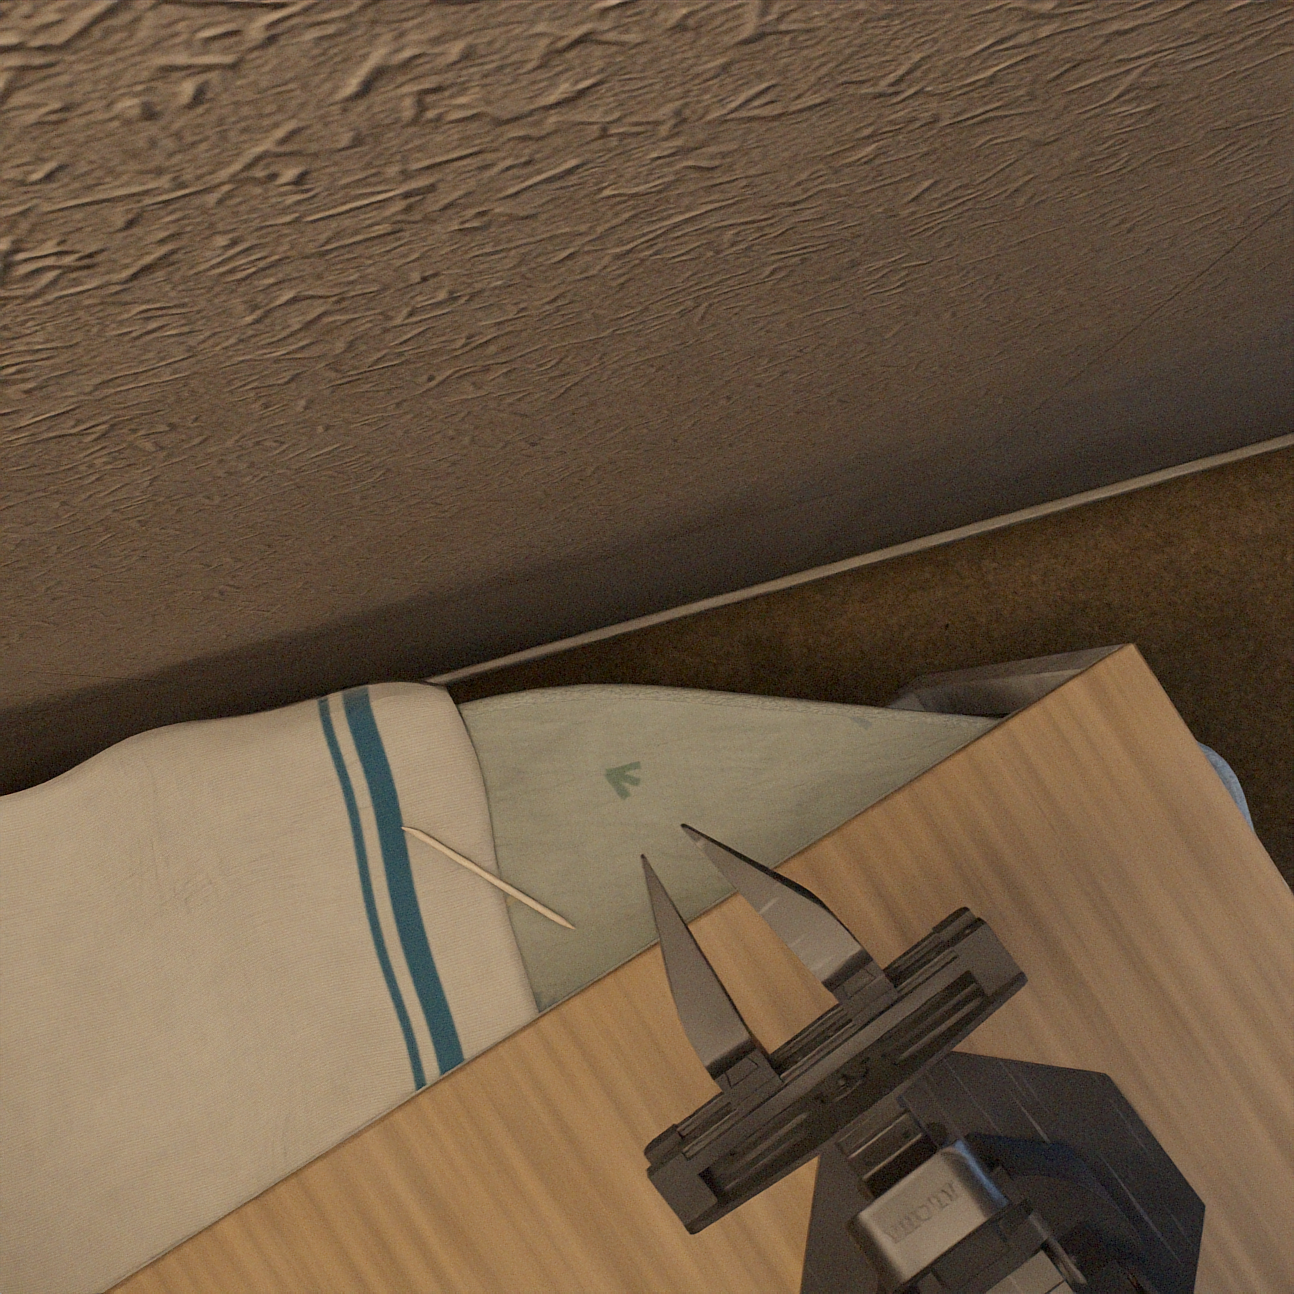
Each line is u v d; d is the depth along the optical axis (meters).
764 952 0.951
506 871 1.019
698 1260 0.947
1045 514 1.830
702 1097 0.949
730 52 0.301
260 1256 0.951
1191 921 0.947
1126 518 1.877
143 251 0.318
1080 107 0.395
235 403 0.449
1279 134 0.475
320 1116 1.016
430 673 1.793
